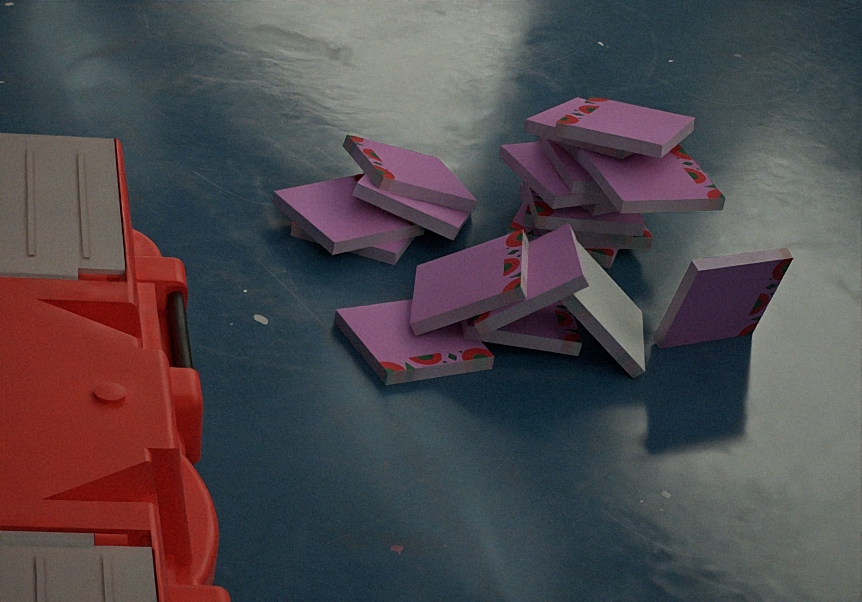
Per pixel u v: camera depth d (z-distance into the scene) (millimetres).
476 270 1472
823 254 1651
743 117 1837
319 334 1455
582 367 1467
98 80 1723
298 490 1305
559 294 1430
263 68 1783
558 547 1294
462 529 1295
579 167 1566
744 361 1503
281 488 1304
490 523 1304
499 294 1433
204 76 1755
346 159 1669
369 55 1833
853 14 2071
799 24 2029
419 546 1276
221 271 1504
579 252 1469
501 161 1703
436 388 1420
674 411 1437
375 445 1356
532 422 1402
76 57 1753
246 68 1779
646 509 1339
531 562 1278
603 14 1979
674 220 1662
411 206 1551
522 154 1591
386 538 1278
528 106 1793
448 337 1456
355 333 1444
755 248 1643
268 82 1762
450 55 1856
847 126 1853
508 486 1339
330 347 1443
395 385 1416
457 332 1463
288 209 1560
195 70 1762
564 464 1367
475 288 1452
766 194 1722
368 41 1856
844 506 1371
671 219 1663
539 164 1582
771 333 1540
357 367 1427
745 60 1939
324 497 1303
